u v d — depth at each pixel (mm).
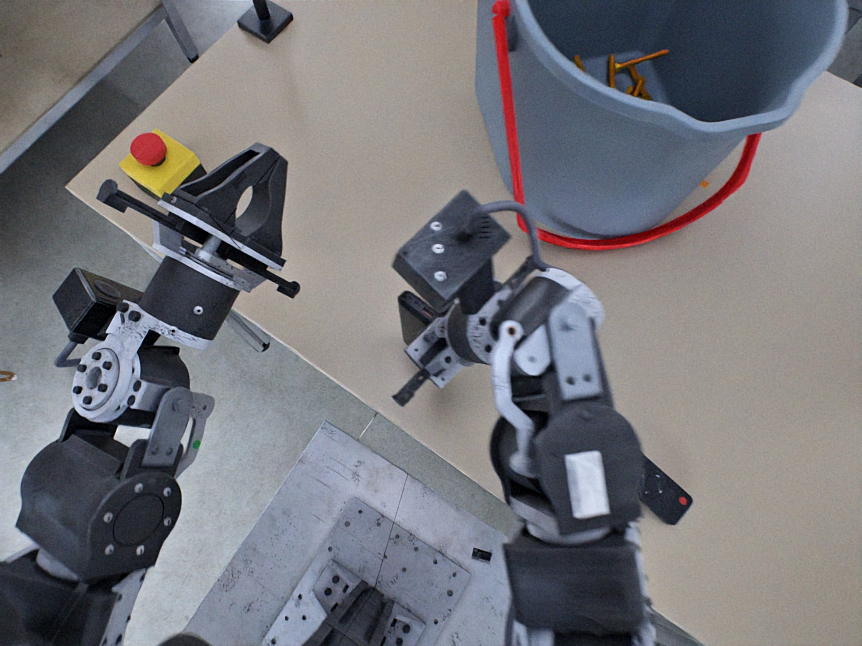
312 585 829
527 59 513
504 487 381
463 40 801
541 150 583
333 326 664
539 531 330
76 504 347
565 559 311
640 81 740
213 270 378
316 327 664
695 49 683
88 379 364
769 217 708
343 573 791
